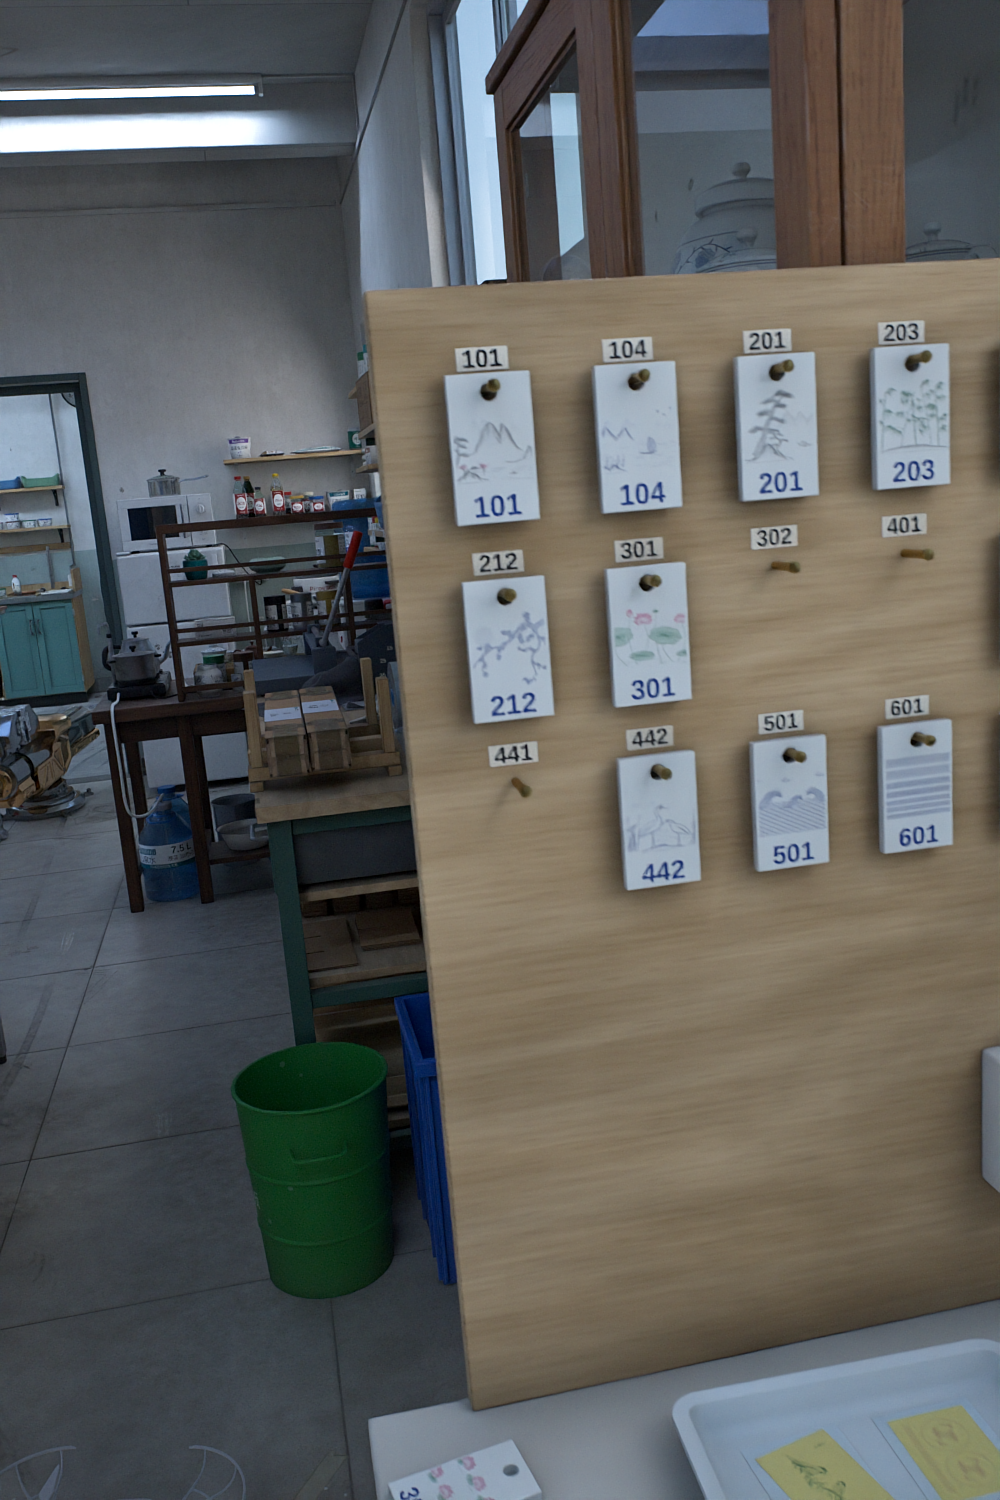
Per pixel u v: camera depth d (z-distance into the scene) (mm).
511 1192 708
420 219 4100
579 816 675
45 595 9492
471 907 673
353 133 5446
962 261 661
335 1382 1944
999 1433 677
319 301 6481
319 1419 1868
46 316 6242
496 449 620
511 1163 705
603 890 686
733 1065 722
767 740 681
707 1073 719
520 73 1204
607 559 653
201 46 4859
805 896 711
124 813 4304
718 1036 716
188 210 6268
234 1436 1848
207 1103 2906
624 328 632
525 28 1149
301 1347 2032
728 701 680
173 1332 2096
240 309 6413
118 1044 3278
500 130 1309
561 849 677
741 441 644
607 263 1008
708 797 688
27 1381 2005
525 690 645
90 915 4389
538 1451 696
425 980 2427
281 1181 2102
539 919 682
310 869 2400
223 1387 1954
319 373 6546
